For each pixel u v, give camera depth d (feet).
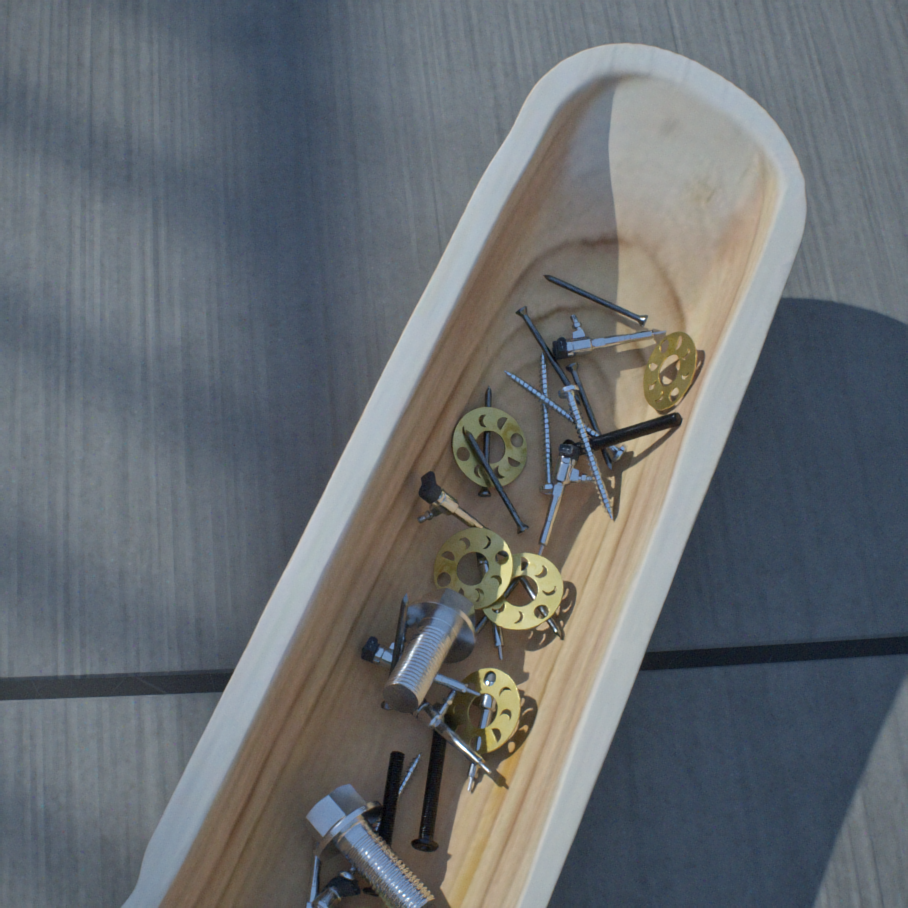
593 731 2.198
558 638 2.391
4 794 2.303
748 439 2.691
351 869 2.237
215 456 2.567
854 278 2.854
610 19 3.041
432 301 2.418
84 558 2.470
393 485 2.378
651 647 2.516
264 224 2.759
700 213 2.576
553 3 3.042
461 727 2.369
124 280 2.682
